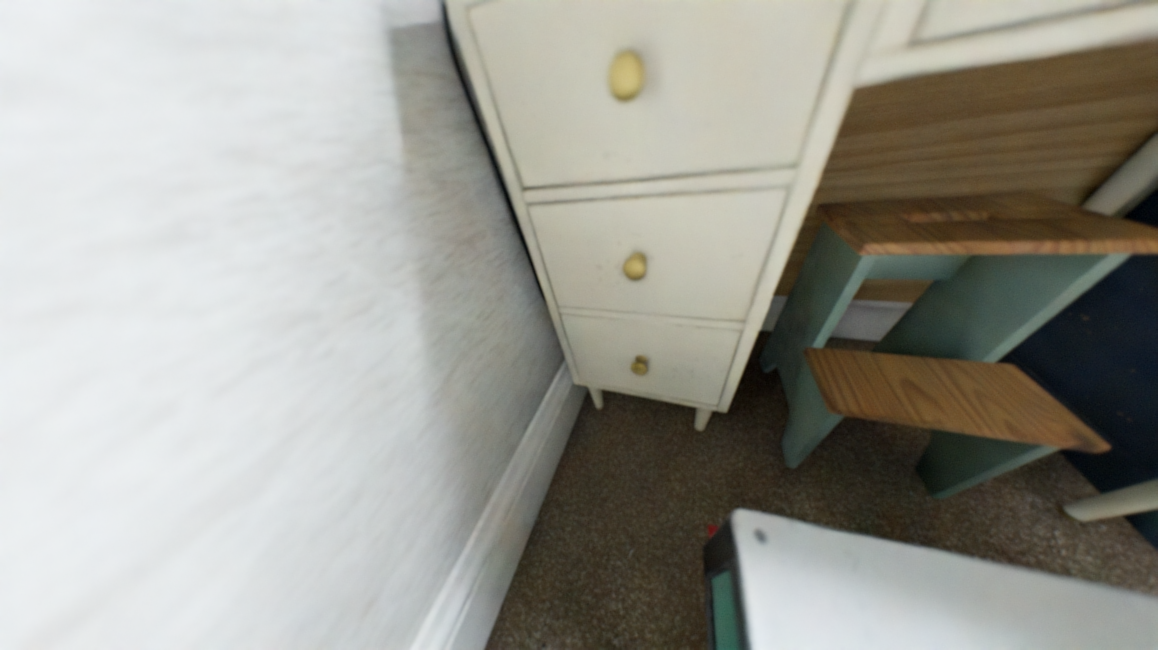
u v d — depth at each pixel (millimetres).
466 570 357
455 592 342
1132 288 427
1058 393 497
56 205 110
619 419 662
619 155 254
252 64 154
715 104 208
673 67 202
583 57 214
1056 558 387
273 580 185
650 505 511
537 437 501
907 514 447
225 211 150
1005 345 378
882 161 483
